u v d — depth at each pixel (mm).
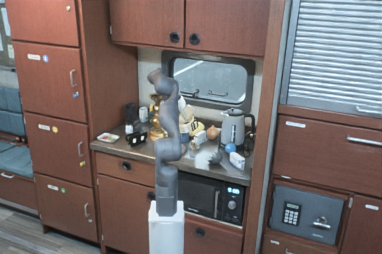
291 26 1643
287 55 1695
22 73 2196
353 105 1666
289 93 1769
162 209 1442
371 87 1615
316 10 1591
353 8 1533
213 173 1885
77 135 2201
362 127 1681
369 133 1658
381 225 1791
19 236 2694
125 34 2097
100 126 2235
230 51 1890
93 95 2115
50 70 2101
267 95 1619
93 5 1975
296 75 1725
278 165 1893
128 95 2478
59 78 2095
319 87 1704
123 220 2309
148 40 2053
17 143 3140
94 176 2300
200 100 2440
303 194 1935
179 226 1473
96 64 2090
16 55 2163
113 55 2231
